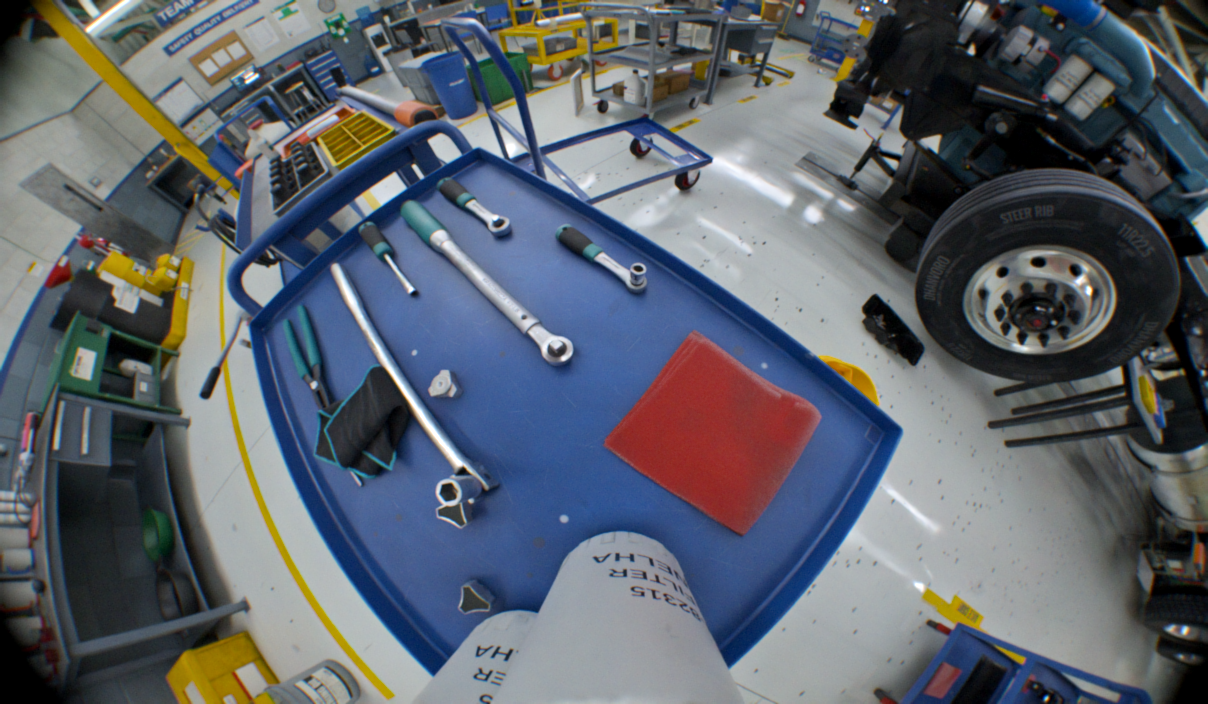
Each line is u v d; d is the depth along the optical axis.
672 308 0.343
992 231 0.599
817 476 0.259
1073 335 0.496
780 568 0.221
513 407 0.296
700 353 0.312
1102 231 0.279
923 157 1.384
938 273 0.867
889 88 0.862
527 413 0.294
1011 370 0.776
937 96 0.737
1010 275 0.615
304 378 0.293
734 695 0.055
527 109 0.737
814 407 0.275
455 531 0.240
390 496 0.251
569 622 0.094
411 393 0.283
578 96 2.015
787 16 3.869
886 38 0.691
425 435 0.281
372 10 2.605
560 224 0.402
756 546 0.233
